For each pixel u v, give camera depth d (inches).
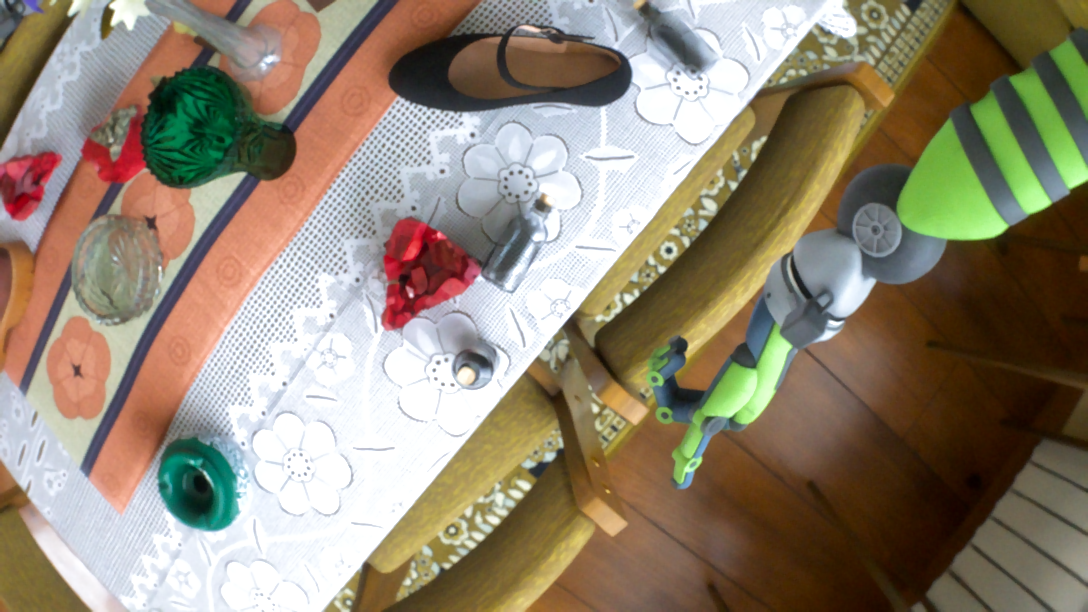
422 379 29.02
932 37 54.38
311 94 28.10
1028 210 12.96
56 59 28.46
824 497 54.38
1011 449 57.46
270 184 28.49
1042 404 56.94
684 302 28.53
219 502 26.84
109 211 28.92
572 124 27.88
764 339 18.55
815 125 27.90
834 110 27.07
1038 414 57.04
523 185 28.17
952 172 13.47
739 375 19.11
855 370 57.52
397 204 28.42
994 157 12.65
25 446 30.44
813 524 58.80
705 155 39.07
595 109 27.80
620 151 27.90
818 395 57.84
